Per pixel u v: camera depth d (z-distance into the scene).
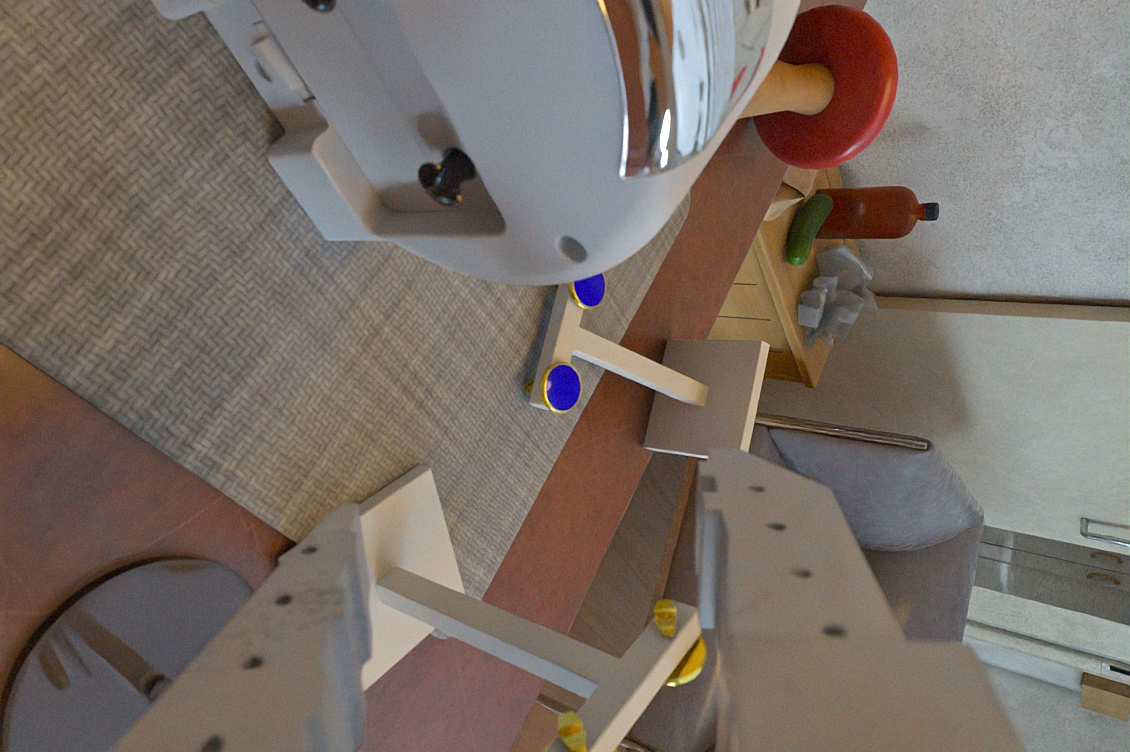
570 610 0.262
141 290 0.139
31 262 0.125
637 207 0.112
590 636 1.835
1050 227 1.420
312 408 0.170
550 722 1.742
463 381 0.206
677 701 1.381
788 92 0.275
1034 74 1.210
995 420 1.864
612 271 0.256
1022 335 1.599
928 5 1.198
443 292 0.197
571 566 0.259
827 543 0.085
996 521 2.235
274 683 0.068
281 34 0.135
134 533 0.144
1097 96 1.193
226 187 0.149
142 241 0.138
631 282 0.266
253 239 0.155
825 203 1.340
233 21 0.139
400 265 0.185
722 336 1.573
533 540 0.241
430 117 0.131
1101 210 1.345
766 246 1.284
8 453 0.127
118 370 0.137
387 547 0.185
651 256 0.274
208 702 0.066
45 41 0.123
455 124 0.118
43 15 0.123
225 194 0.149
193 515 0.153
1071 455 1.839
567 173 0.114
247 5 0.133
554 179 0.116
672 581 1.465
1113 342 1.504
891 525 1.516
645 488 1.962
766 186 0.348
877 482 1.384
